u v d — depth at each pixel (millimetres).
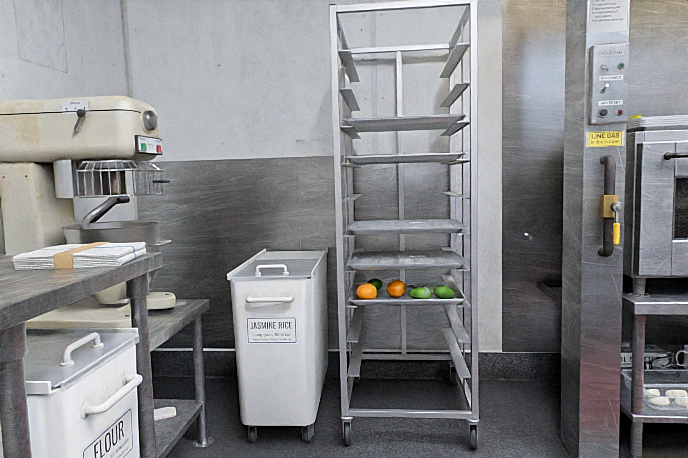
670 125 1809
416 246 2628
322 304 2352
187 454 2019
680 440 2021
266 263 2241
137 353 1313
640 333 1805
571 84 1845
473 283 1907
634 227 1799
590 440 1839
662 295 1852
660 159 1726
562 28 2453
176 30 2646
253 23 2602
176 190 2728
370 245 2652
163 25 2650
